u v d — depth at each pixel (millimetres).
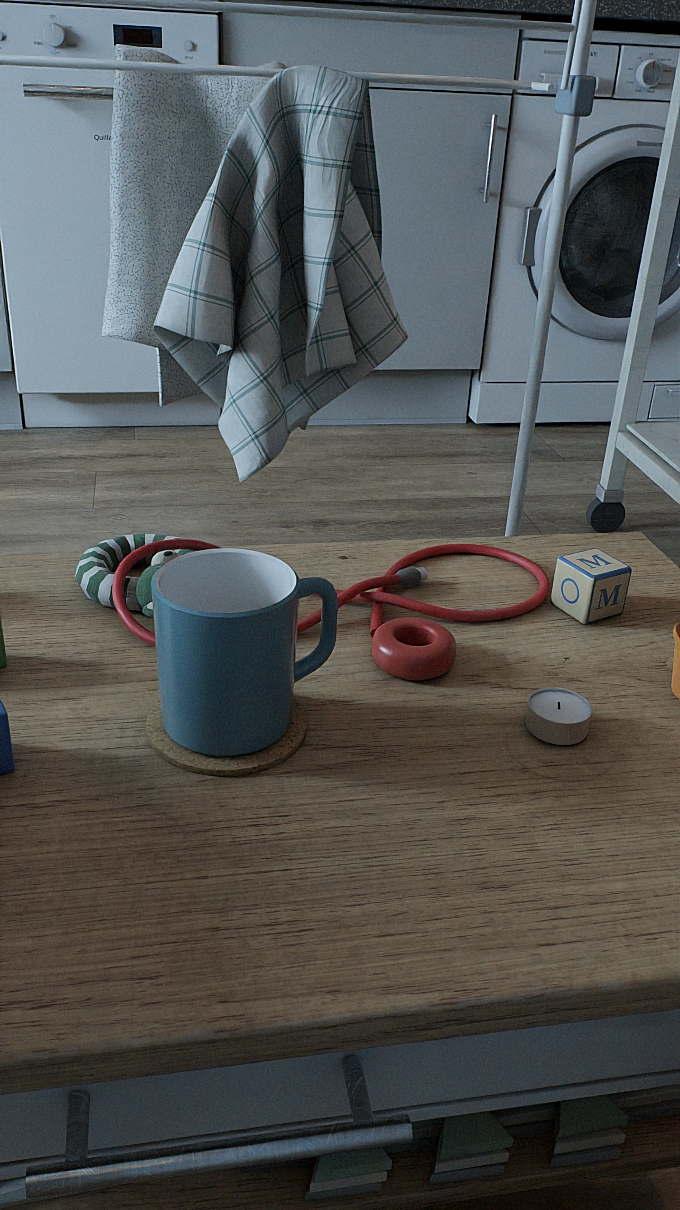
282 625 539
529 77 2057
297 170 991
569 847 521
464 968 448
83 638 683
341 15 851
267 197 962
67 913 466
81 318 2113
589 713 603
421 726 610
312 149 949
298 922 468
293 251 1037
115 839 511
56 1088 456
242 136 951
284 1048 425
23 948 447
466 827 531
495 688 651
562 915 479
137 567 780
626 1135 662
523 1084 518
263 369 1016
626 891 495
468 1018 437
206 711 549
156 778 555
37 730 589
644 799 559
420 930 467
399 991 436
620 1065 525
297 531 1859
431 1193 622
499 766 579
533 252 2207
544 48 2035
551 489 2103
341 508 1964
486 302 2265
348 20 1946
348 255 1035
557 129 2119
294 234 1028
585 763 585
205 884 486
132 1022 416
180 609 522
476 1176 630
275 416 1038
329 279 1035
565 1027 501
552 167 2155
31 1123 465
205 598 596
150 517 1885
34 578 756
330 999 430
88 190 1997
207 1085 474
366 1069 489
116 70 1018
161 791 546
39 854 499
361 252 1038
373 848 514
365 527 1889
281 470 2129
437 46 1995
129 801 537
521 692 649
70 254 2048
